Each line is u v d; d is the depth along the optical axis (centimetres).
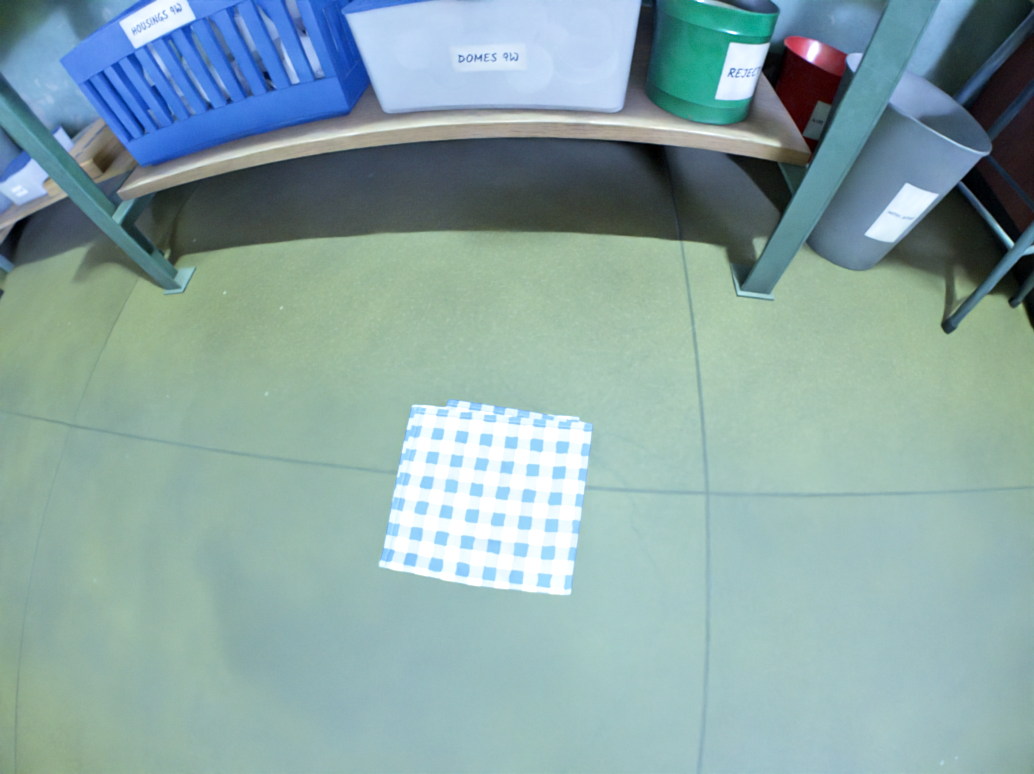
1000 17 35.7
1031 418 42.8
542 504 42.9
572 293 53.9
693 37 30.6
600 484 43.9
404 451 46.2
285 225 63.6
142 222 71.1
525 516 42.5
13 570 39.5
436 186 64.4
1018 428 42.5
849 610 36.3
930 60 51.5
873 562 38.1
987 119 50.2
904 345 49.1
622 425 46.4
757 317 51.5
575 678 36.2
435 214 61.5
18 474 46.8
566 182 63.2
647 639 37.3
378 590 40.2
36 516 43.5
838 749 30.2
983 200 60.0
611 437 45.9
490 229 59.4
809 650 35.2
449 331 52.4
